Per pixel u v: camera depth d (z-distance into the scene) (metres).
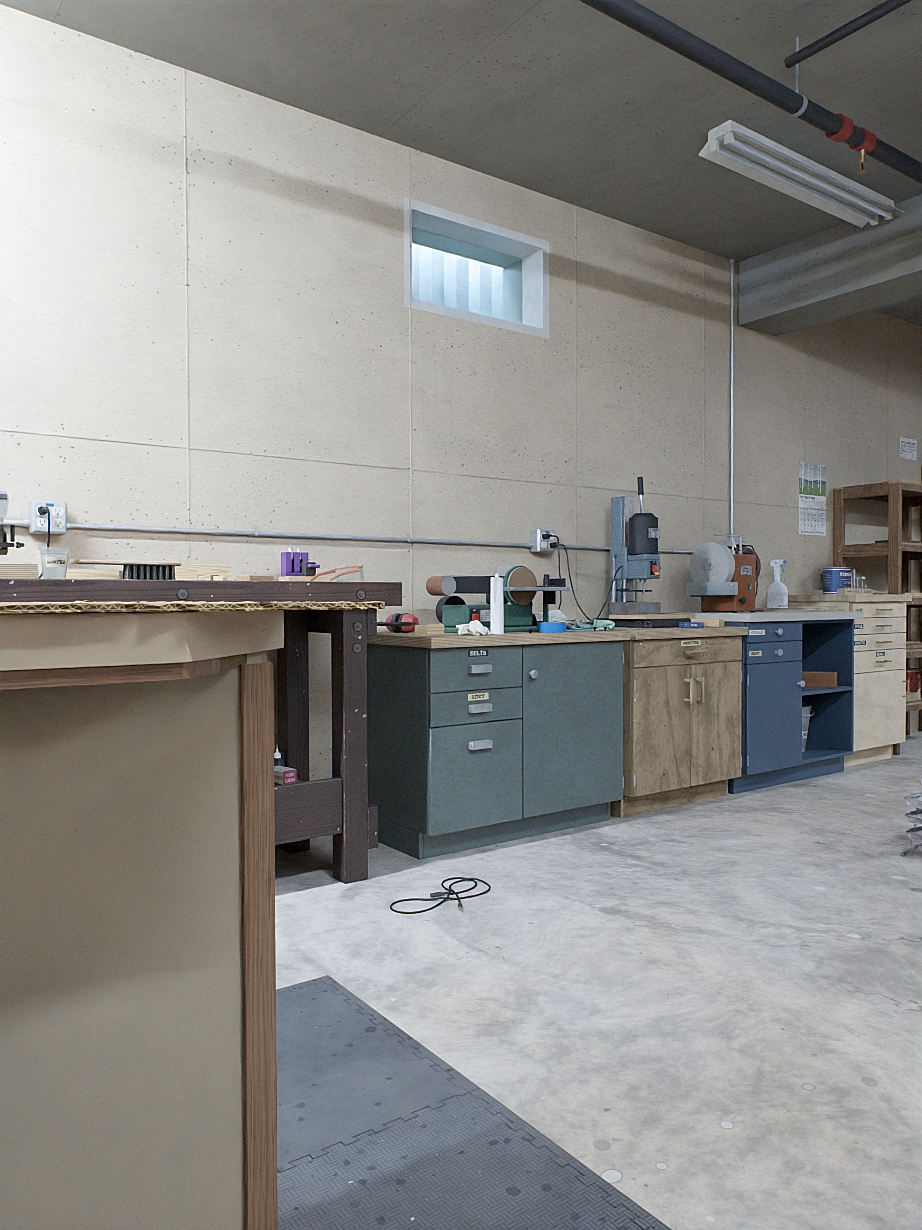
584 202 4.195
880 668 4.930
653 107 3.385
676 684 3.846
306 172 3.408
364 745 2.930
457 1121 1.565
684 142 3.646
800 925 2.520
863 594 5.050
